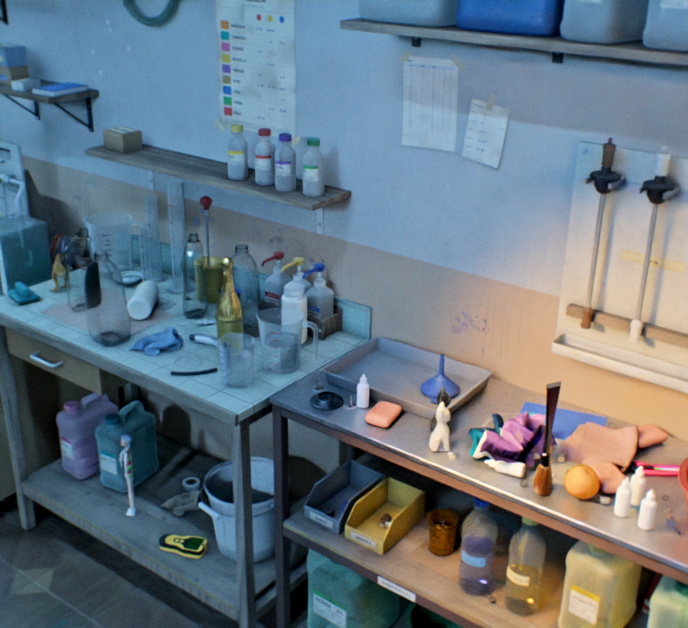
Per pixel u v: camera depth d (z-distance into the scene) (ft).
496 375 7.975
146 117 9.659
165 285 9.850
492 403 7.531
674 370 6.891
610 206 6.800
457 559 7.565
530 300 7.530
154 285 9.281
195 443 10.959
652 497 5.919
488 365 7.993
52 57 10.292
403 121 7.719
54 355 8.991
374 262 8.404
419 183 7.829
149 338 8.366
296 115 8.414
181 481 10.185
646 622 6.934
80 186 10.732
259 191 8.215
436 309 8.144
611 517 6.125
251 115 8.742
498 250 7.564
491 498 6.477
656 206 6.435
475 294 7.841
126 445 9.277
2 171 10.439
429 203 7.831
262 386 7.792
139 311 8.933
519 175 7.231
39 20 10.224
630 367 6.842
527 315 7.593
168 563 8.901
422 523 8.010
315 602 8.368
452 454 6.737
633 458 6.802
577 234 7.033
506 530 7.936
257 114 8.692
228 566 8.877
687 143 6.368
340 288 8.759
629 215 6.733
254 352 8.392
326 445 9.575
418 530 7.917
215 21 8.650
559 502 6.271
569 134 6.871
